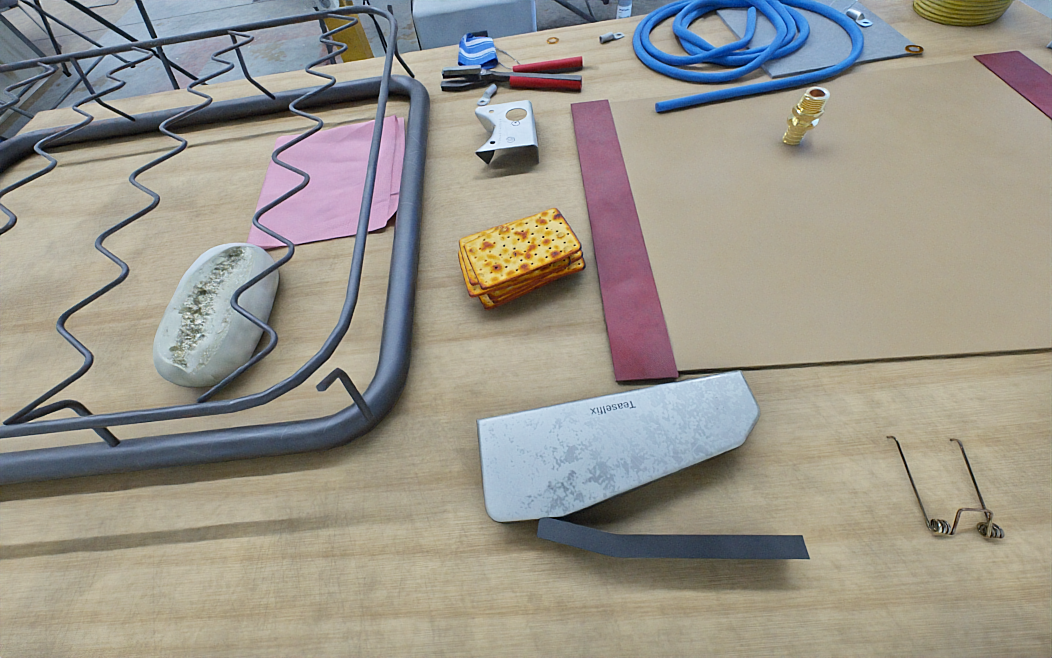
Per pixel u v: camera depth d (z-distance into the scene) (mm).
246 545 258
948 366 267
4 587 260
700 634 210
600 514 244
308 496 269
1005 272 294
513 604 226
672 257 335
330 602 236
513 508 228
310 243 398
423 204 410
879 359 273
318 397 308
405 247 350
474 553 241
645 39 514
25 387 344
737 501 240
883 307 291
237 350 308
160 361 291
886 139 380
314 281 371
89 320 377
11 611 252
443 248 375
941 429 248
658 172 391
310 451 272
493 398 291
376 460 277
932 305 287
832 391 267
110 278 404
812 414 261
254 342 326
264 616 236
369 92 516
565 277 341
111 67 2753
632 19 565
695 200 366
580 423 249
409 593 234
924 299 290
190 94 595
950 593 207
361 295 356
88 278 407
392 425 289
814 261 318
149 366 341
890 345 275
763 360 280
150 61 2733
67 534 274
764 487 242
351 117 512
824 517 231
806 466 246
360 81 512
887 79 426
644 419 246
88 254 427
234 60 2593
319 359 223
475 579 234
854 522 228
